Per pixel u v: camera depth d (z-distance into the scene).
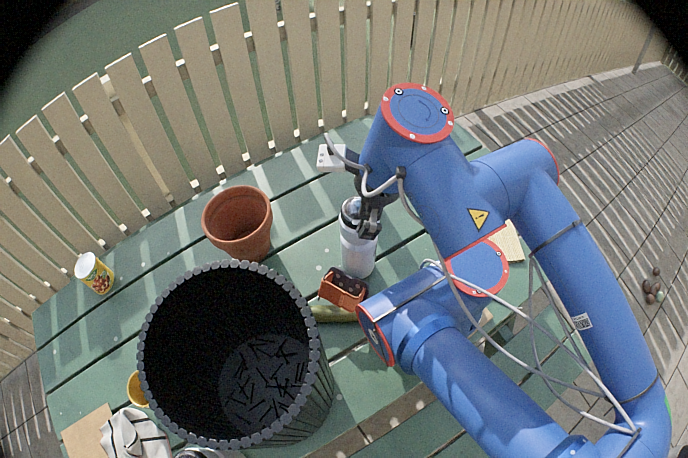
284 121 1.400
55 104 0.701
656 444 0.246
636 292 1.548
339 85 1.393
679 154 2.194
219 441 0.360
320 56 1.210
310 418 0.477
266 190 0.925
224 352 0.681
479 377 0.420
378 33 1.241
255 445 0.376
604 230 1.734
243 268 0.460
